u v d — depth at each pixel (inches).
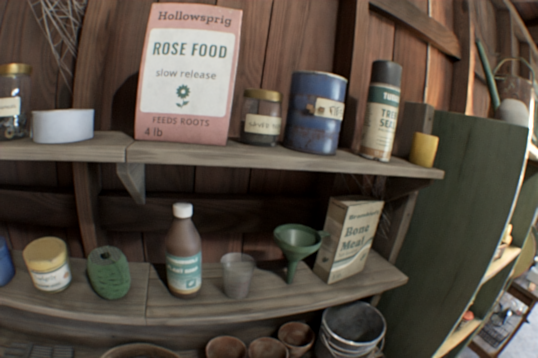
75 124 11.18
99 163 19.73
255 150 14.72
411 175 17.96
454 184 21.78
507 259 21.34
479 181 18.77
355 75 21.86
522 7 32.36
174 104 13.62
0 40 12.03
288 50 22.79
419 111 22.48
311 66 24.01
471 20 25.39
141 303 15.54
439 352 23.69
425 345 21.66
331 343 22.51
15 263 13.81
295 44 22.80
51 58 15.40
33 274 12.03
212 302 17.46
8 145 8.77
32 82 15.25
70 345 18.95
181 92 13.49
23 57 13.99
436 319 21.31
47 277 12.56
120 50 17.81
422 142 19.61
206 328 24.09
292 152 15.84
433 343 20.68
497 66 23.47
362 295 20.55
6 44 12.56
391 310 28.43
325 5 22.31
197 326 23.63
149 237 23.81
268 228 25.71
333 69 24.45
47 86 16.07
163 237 24.31
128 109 19.74
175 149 12.19
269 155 13.77
